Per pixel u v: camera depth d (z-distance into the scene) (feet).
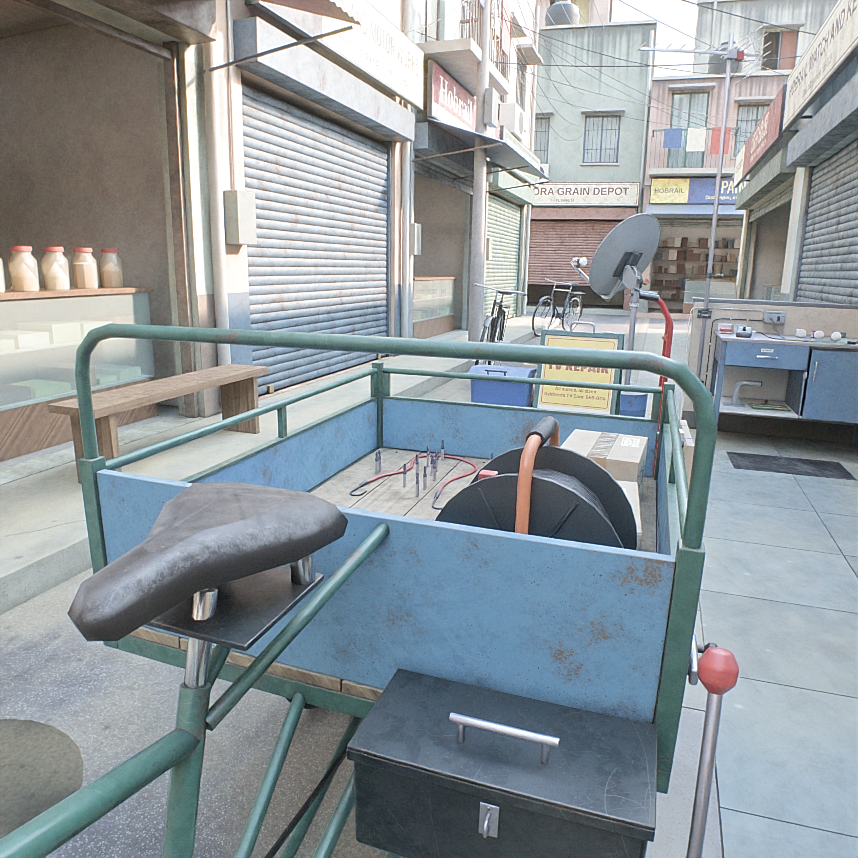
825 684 6.091
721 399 15.488
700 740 5.363
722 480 12.269
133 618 1.601
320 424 5.719
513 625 2.690
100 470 3.349
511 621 2.689
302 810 3.217
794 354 13.573
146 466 11.080
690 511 2.339
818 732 5.428
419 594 2.811
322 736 5.382
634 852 2.103
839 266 19.134
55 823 1.461
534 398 10.902
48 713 5.521
